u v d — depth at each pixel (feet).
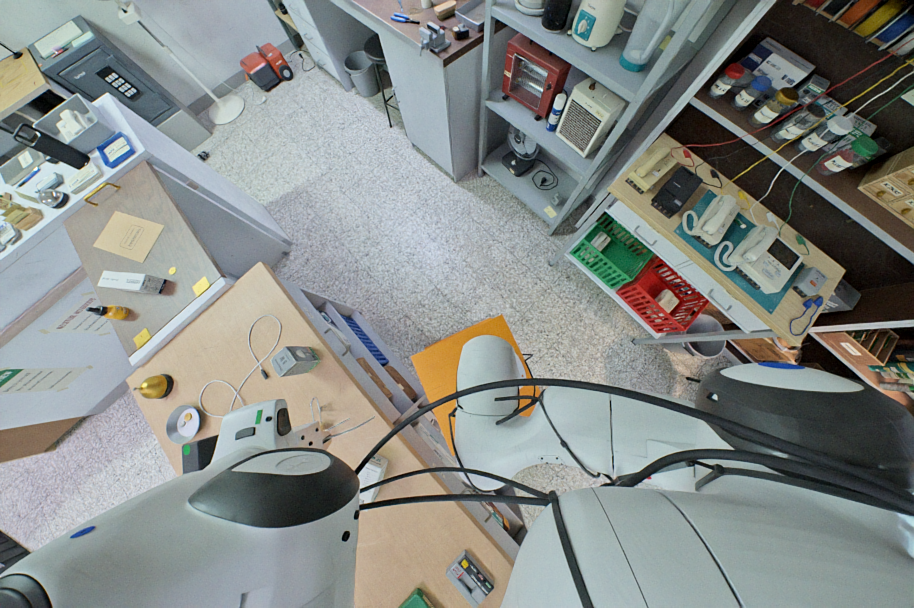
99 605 0.302
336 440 2.239
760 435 0.363
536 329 5.293
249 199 5.505
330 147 6.541
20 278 2.870
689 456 0.420
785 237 2.656
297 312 2.526
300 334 2.472
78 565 0.315
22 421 3.988
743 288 2.522
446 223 5.901
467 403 1.179
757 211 2.738
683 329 3.808
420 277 5.614
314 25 5.410
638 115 3.756
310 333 2.472
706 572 0.276
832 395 0.408
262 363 2.414
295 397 2.333
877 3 1.621
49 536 4.533
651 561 0.296
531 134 3.980
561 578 0.322
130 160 2.917
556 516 0.401
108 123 3.040
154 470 4.798
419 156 6.375
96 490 4.723
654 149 2.960
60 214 2.770
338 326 3.952
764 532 0.307
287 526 0.429
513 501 0.584
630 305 4.512
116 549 0.347
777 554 0.280
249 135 6.755
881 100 2.057
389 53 4.111
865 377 3.143
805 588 0.249
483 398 1.147
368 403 2.309
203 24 5.884
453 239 5.803
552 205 5.475
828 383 0.434
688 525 0.329
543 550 0.374
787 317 2.448
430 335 5.320
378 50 4.669
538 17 2.831
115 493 4.706
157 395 2.272
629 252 4.761
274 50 6.628
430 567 1.989
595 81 3.173
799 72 2.178
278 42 7.175
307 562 0.430
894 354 3.035
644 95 2.444
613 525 0.349
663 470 0.690
